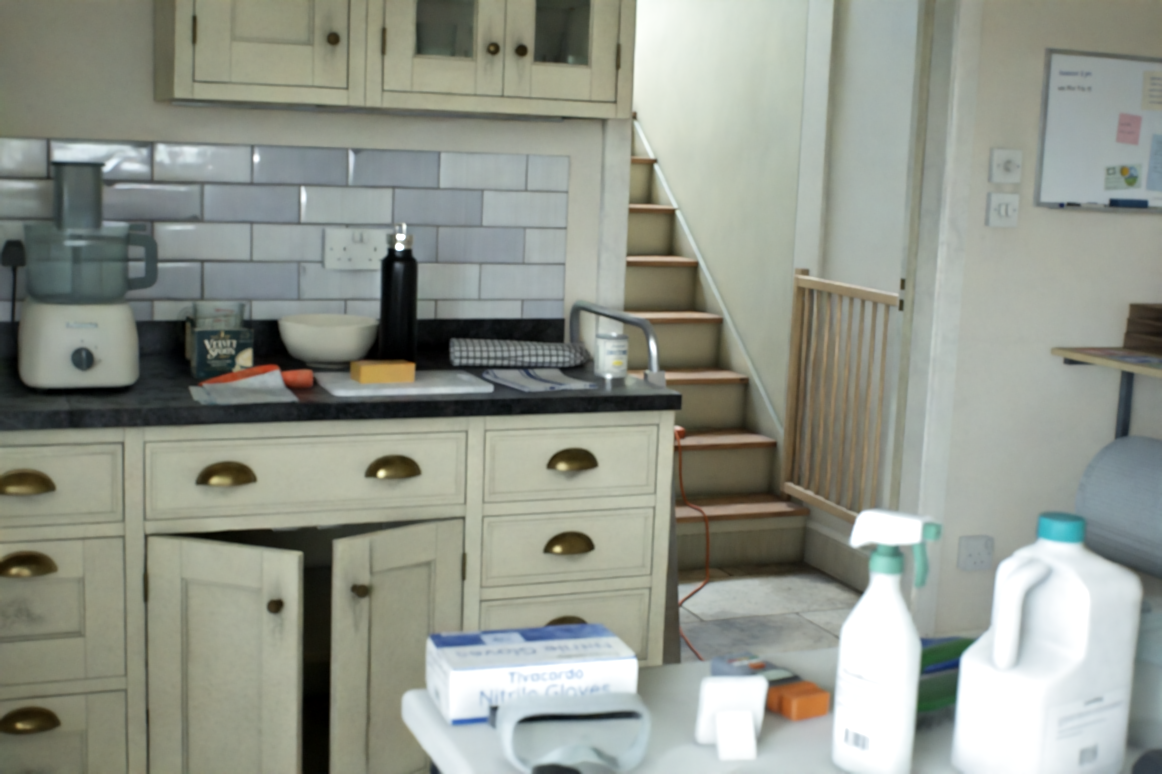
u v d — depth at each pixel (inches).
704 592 186.32
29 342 100.54
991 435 154.03
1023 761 58.13
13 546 96.67
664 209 234.05
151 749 102.03
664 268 226.82
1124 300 157.82
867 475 189.05
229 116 120.53
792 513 199.40
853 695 59.99
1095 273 155.79
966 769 60.38
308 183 123.50
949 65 145.51
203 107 119.65
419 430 105.80
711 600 183.10
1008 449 155.14
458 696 63.66
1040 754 58.02
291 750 98.99
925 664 65.32
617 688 65.88
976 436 153.33
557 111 117.08
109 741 101.03
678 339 219.69
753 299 213.76
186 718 101.13
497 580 109.90
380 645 104.43
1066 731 58.40
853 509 192.20
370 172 125.27
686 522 193.63
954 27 144.63
